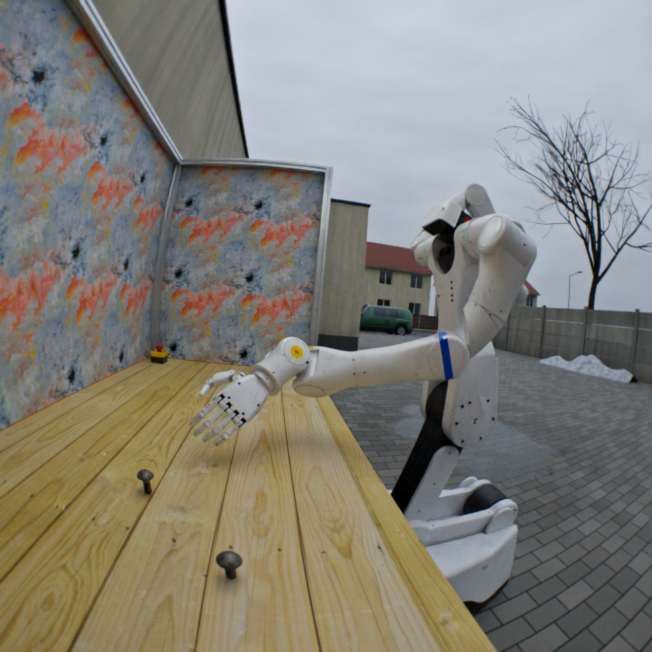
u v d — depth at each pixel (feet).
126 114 2.416
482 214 2.915
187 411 2.651
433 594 0.790
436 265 2.638
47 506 0.830
